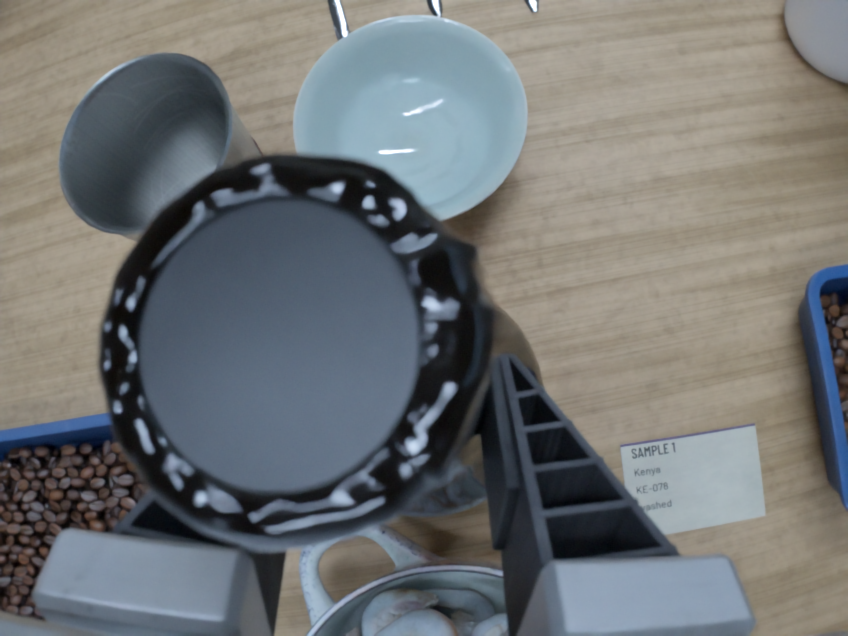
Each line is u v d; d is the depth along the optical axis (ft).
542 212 1.091
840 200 1.055
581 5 1.155
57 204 1.168
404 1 1.182
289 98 1.164
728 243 1.058
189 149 1.044
